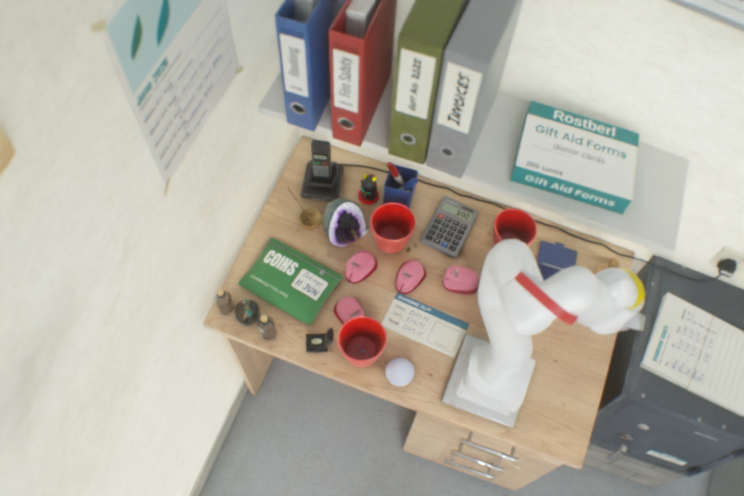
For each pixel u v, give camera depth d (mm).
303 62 1176
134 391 1377
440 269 1687
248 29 1299
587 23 1175
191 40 1096
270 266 1643
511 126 1380
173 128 1155
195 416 1840
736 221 1464
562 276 1098
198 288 1546
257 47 1376
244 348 1934
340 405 2264
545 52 1279
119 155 1016
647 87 1246
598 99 1329
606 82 1281
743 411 1495
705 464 1742
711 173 1370
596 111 1361
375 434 2224
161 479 1725
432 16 1064
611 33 1172
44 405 1030
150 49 984
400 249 1686
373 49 1170
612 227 1282
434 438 1850
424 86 1125
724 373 1538
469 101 1113
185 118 1185
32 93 760
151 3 936
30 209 840
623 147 1301
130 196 1096
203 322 1606
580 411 1536
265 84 1498
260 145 1612
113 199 1045
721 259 1593
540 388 1559
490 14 1071
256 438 2204
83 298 1054
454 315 1634
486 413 1513
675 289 1649
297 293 1613
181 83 1122
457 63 1048
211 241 1526
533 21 1223
